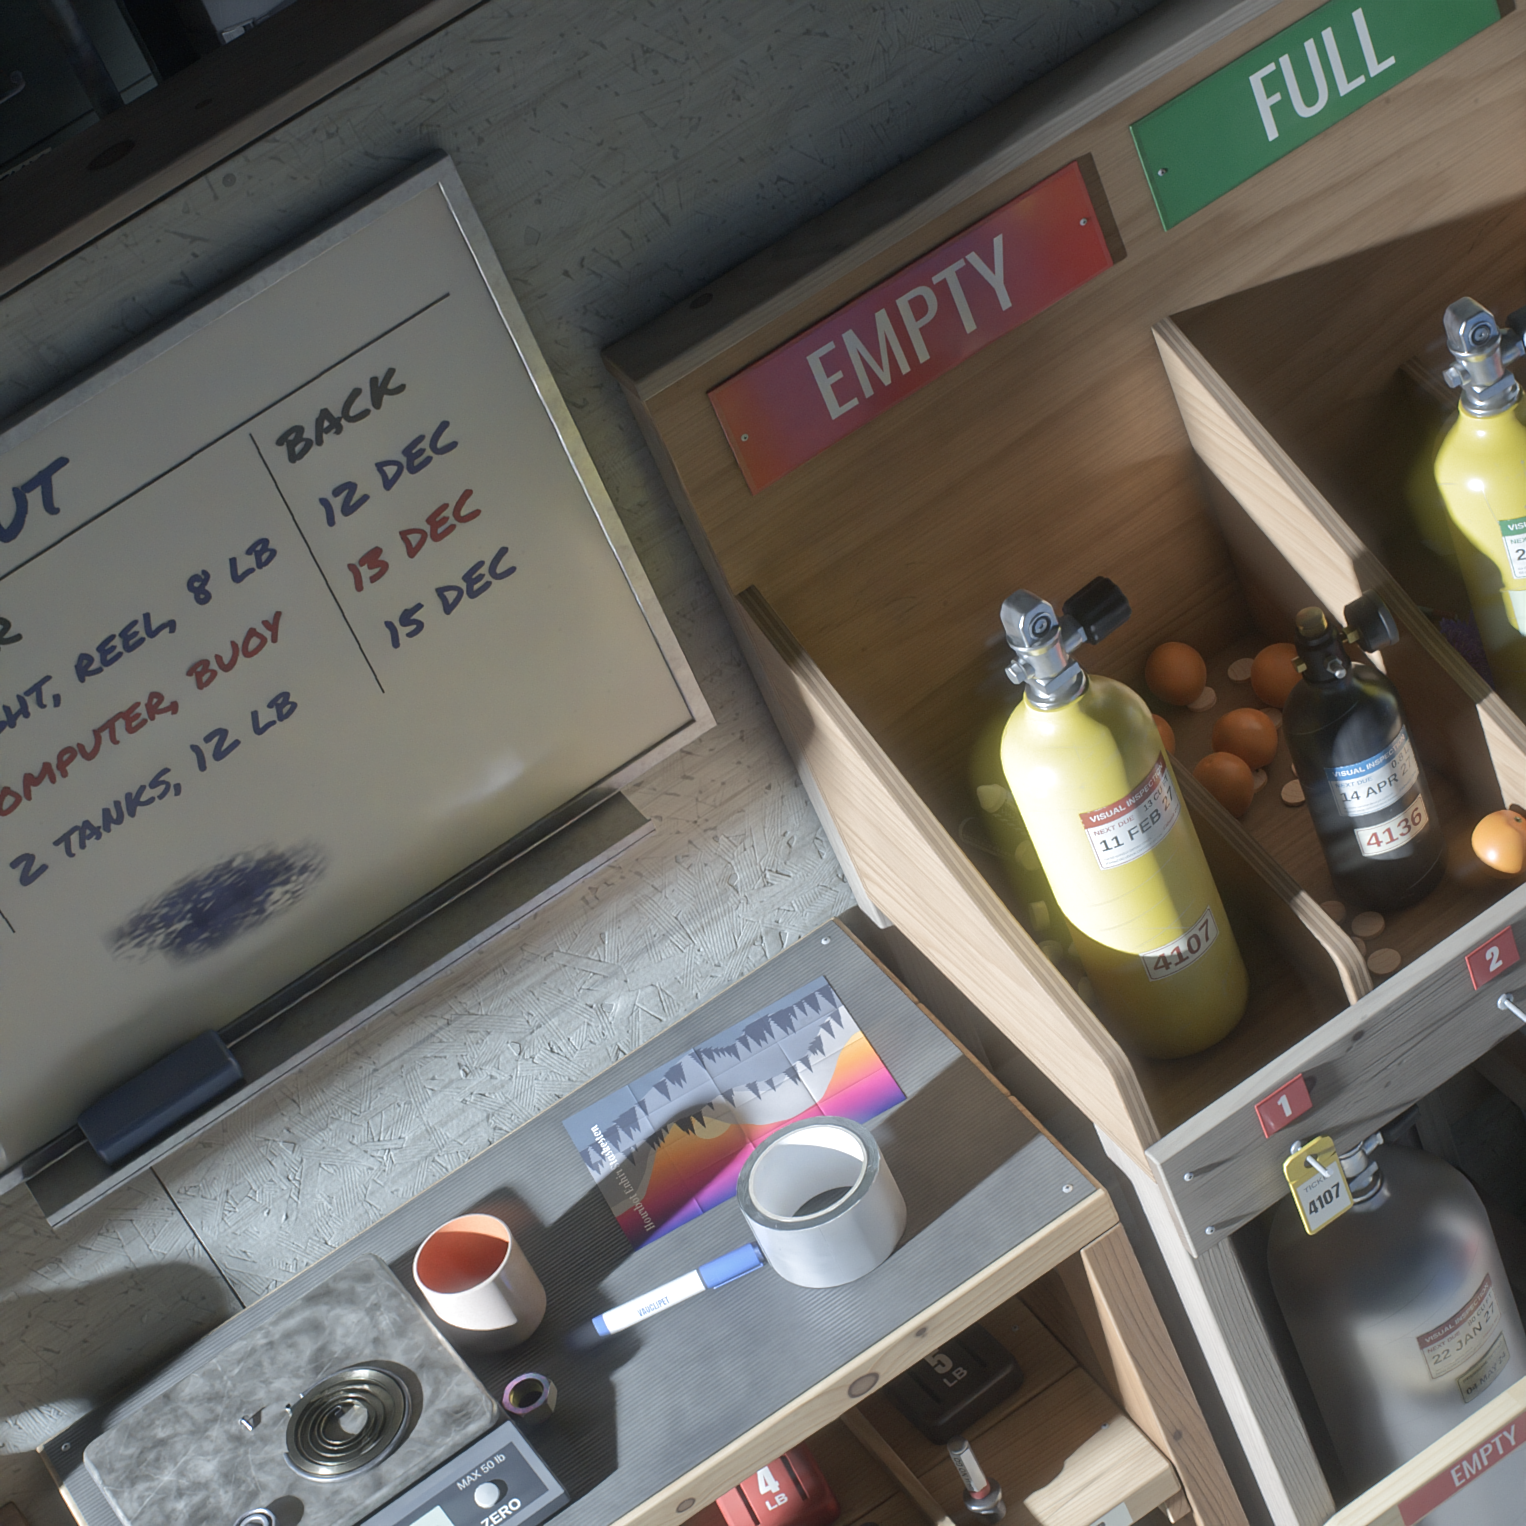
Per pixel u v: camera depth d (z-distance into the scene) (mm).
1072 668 2716
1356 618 2812
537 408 2843
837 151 2876
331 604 2839
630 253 2833
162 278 2663
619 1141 3110
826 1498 3149
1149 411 3059
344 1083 3068
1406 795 2876
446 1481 2868
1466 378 2773
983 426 2989
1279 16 2937
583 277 2824
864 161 2891
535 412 2844
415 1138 3128
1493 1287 3163
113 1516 2999
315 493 2788
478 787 2979
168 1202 3041
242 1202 3075
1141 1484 3091
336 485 2793
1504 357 2773
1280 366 3101
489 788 2984
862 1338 2879
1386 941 2924
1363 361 3141
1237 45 2932
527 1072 3151
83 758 2800
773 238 2885
